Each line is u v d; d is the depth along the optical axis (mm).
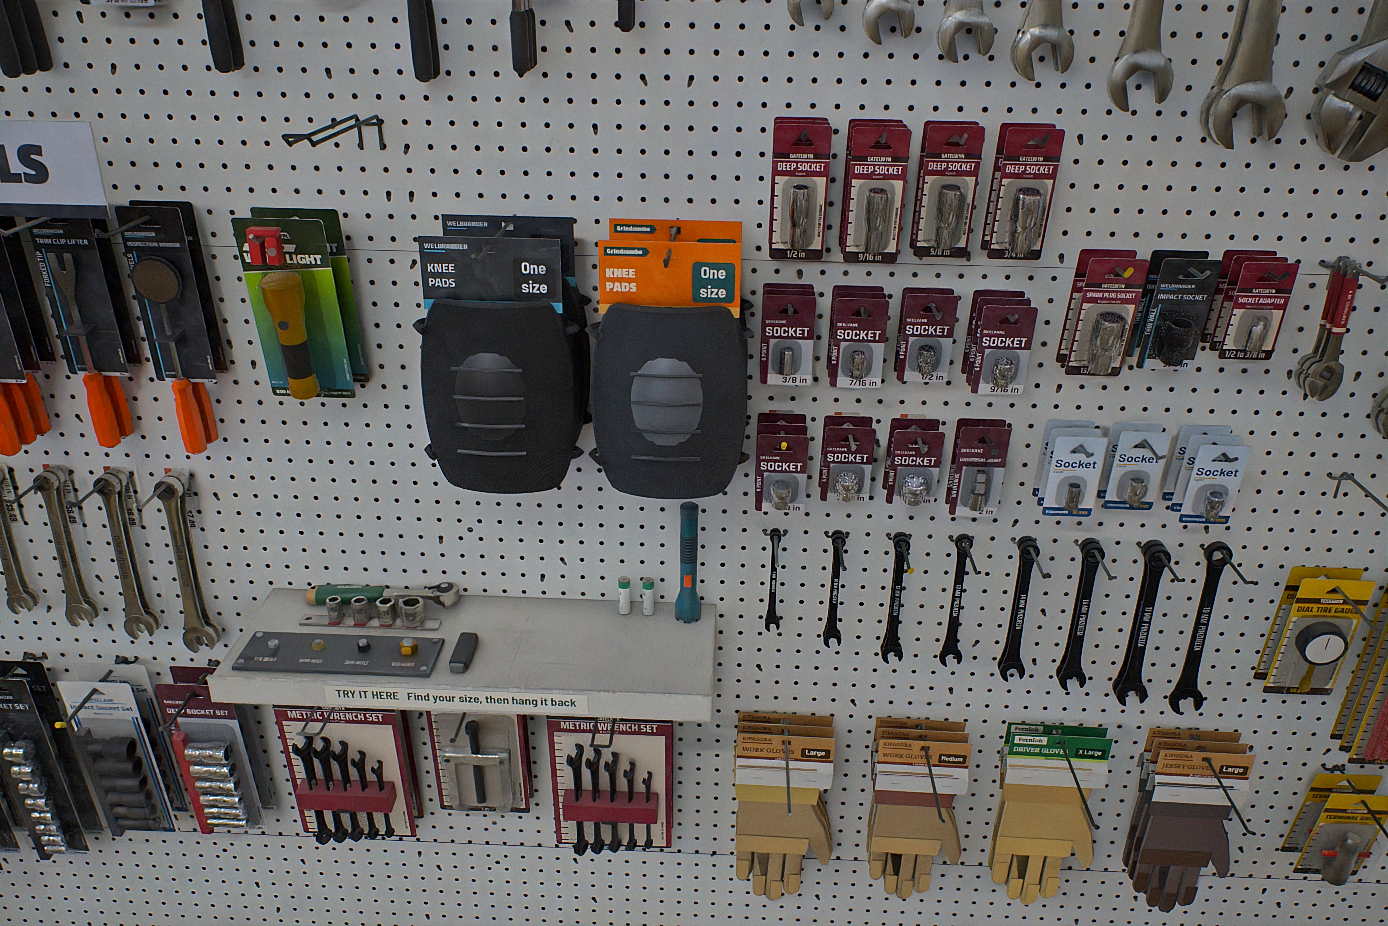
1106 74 1168
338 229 1230
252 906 1746
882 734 1492
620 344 1141
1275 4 1081
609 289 1140
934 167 1159
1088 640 1468
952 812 1547
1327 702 1494
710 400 1153
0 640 1546
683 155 1223
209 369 1304
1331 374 1245
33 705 1494
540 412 1169
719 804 1616
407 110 1215
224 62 1147
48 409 1390
